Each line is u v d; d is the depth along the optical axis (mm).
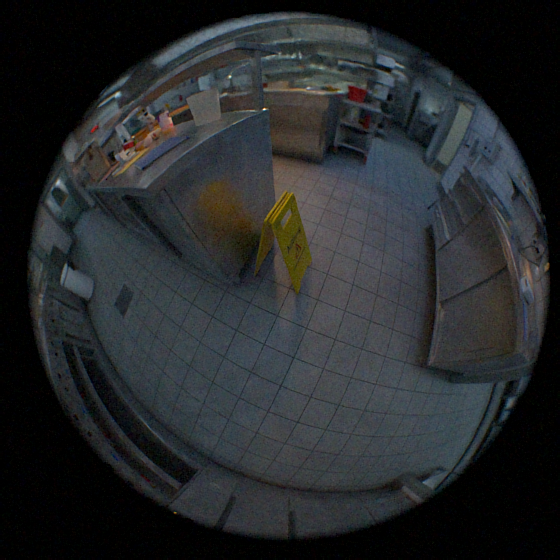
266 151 670
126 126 1393
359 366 898
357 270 1159
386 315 1025
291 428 741
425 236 1320
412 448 528
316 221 1333
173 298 1067
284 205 625
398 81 1984
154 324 979
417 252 1236
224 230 673
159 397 749
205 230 555
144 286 1100
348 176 1632
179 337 956
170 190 332
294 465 599
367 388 834
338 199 1453
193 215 464
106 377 570
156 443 436
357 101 1261
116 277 1132
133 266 1181
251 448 661
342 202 1437
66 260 840
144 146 457
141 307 1025
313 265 1173
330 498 339
